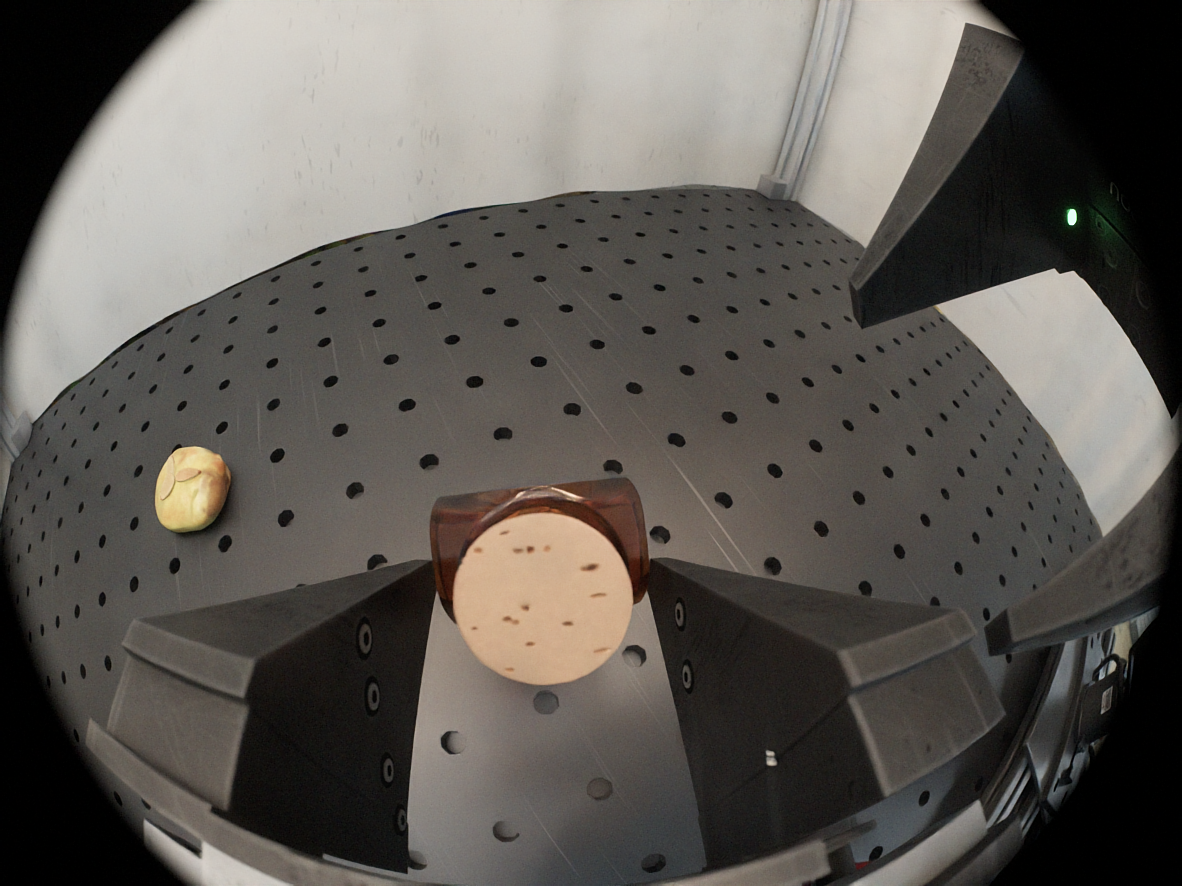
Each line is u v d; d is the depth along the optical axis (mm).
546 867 140
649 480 279
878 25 325
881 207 545
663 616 113
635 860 145
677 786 171
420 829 143
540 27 325
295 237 394
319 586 75
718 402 327
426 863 138
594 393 318
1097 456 307
